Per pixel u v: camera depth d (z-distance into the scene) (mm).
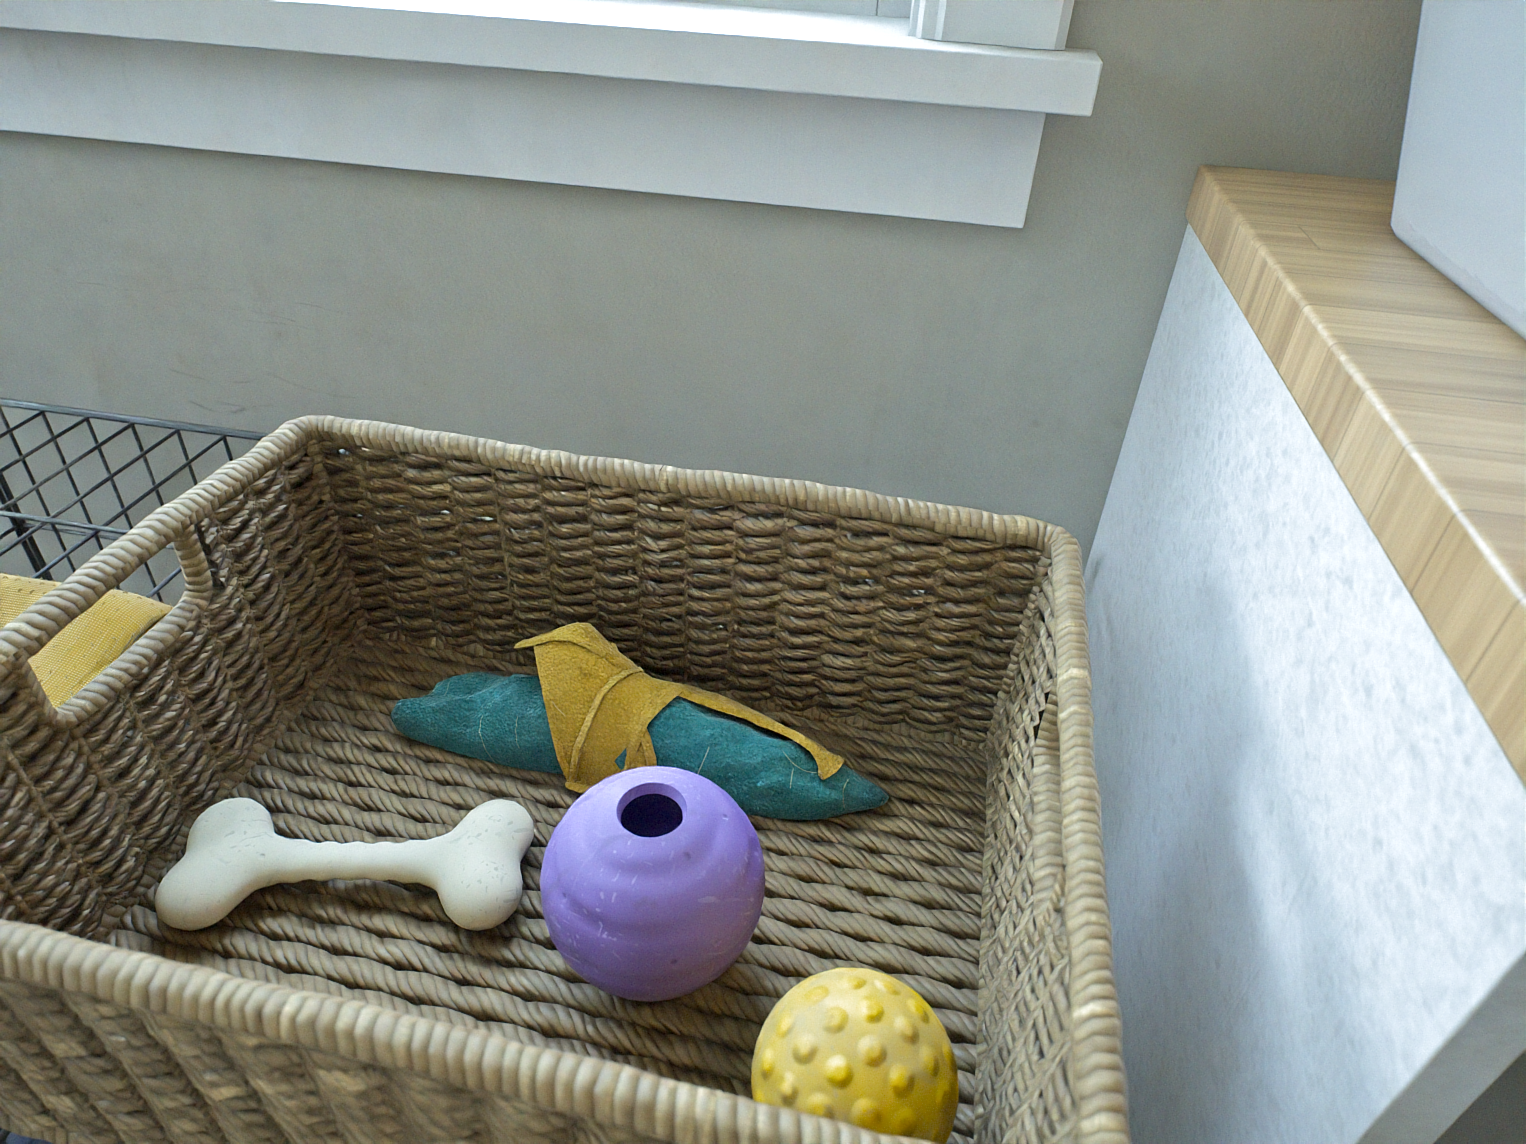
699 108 610
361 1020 245
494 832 436
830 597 491
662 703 480
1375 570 317
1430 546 280
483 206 687
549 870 372
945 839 475
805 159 616
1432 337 373
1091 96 541
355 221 711
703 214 662
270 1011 247
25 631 359
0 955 259
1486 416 318
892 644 492
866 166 612
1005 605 468
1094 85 537
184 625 435
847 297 677
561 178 651
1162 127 583
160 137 686
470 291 726
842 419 732
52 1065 310
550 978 408
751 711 492
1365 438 329
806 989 340
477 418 790
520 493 495
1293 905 341
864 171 614
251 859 422
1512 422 316
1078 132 592
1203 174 575
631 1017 396
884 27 604
